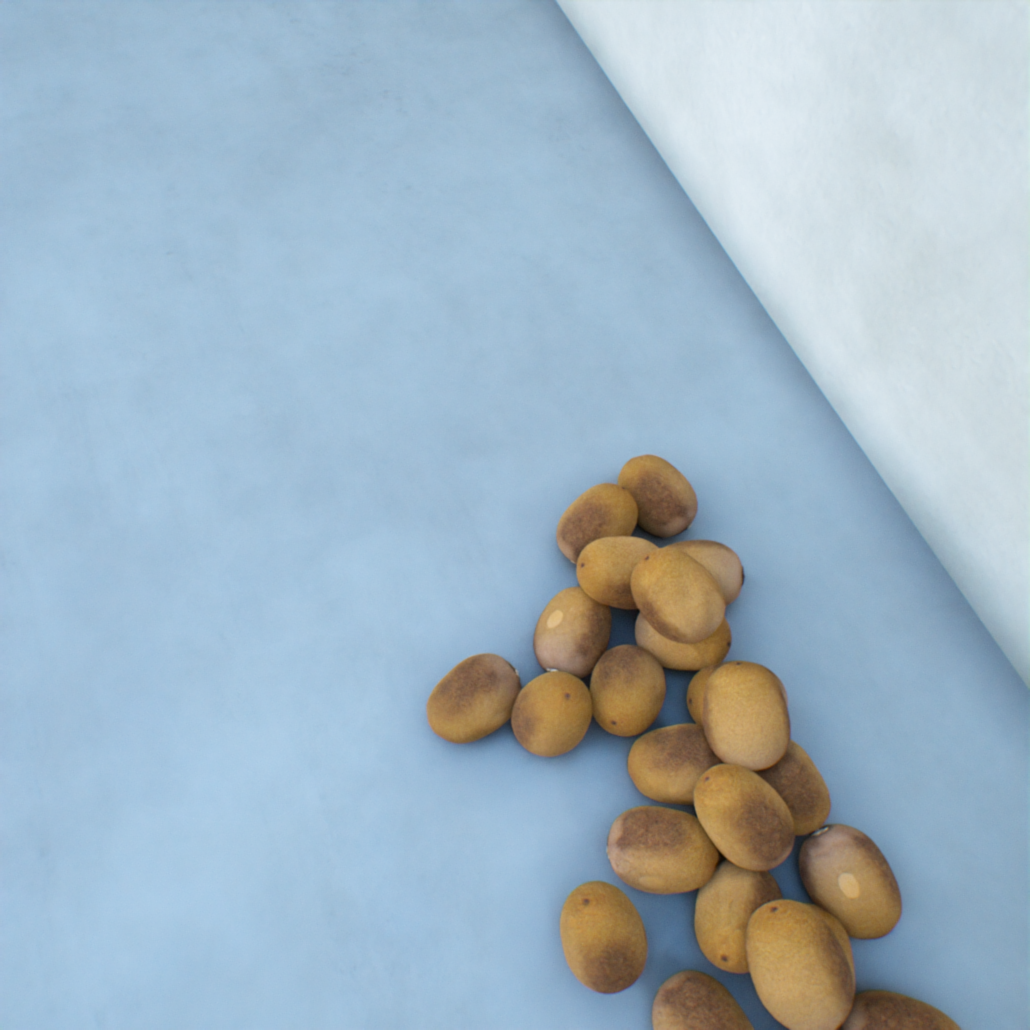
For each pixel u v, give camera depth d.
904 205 0.591
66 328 0.755
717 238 0.826
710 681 0.550
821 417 0.739
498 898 0.562
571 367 0.754
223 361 0.745
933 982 0.550
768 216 0.739
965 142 0.530
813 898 0.549
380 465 0.704
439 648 0.636
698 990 0.502
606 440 0.722
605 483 0.642
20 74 0.894
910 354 0.634
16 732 0.600
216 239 0.806
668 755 0.560
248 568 0.660
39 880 0.559
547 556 0.672
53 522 0.672
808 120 0.653
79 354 0.743
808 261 0.709
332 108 0.890
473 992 0.538
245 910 0.555
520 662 0.633
